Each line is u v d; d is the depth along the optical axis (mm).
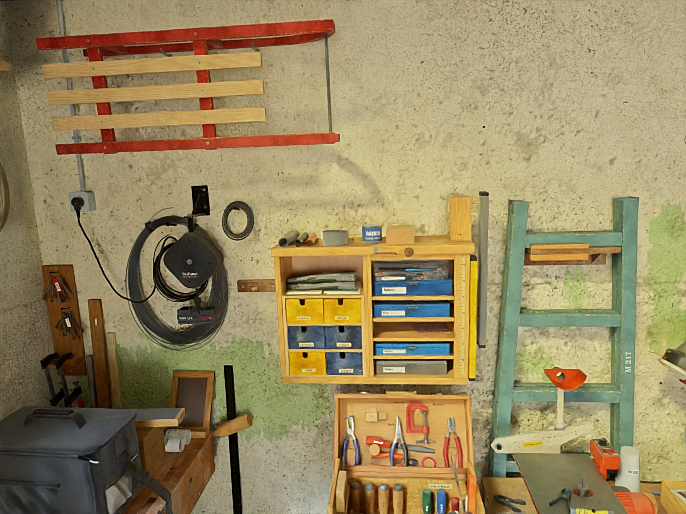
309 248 1532
